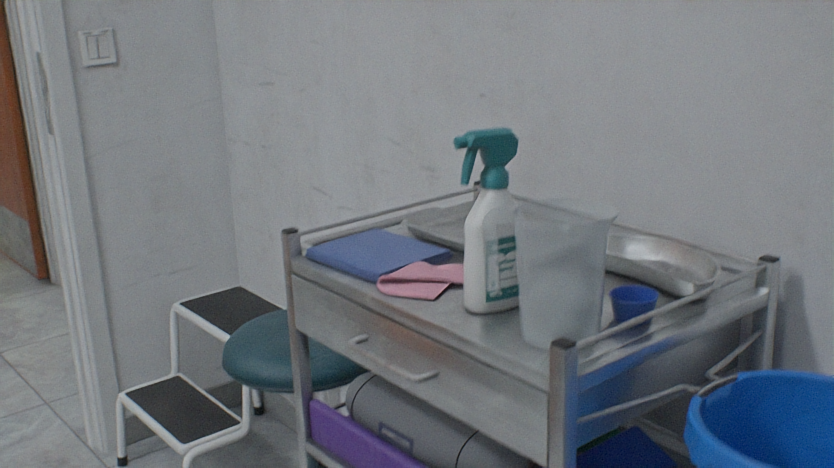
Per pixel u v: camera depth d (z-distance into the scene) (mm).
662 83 1471
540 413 1127
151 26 2470
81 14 2352
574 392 1100
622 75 1529
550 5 1616
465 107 1846
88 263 2492
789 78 1304
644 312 1218
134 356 2647
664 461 1504
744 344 1307
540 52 1658
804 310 1365
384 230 1656
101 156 2463
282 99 2385
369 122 2110
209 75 2602
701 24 1394
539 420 1131
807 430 1225
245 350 1941
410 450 1440
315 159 2324
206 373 2805
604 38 1541
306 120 2317
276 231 2563
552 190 1710
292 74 2321
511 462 1360
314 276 1482
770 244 1385
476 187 1769
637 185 1554
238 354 1938
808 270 1346
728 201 1425
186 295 2706
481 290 1270
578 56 1592
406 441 1446
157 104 2527
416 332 1297
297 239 1531
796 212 1341
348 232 1683
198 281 2720
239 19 2466
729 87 1381
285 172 2454
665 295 1325
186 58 2549
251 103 2515
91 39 2366
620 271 1394
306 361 1596
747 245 1416
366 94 2096
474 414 1230
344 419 1544
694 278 1374
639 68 1499
